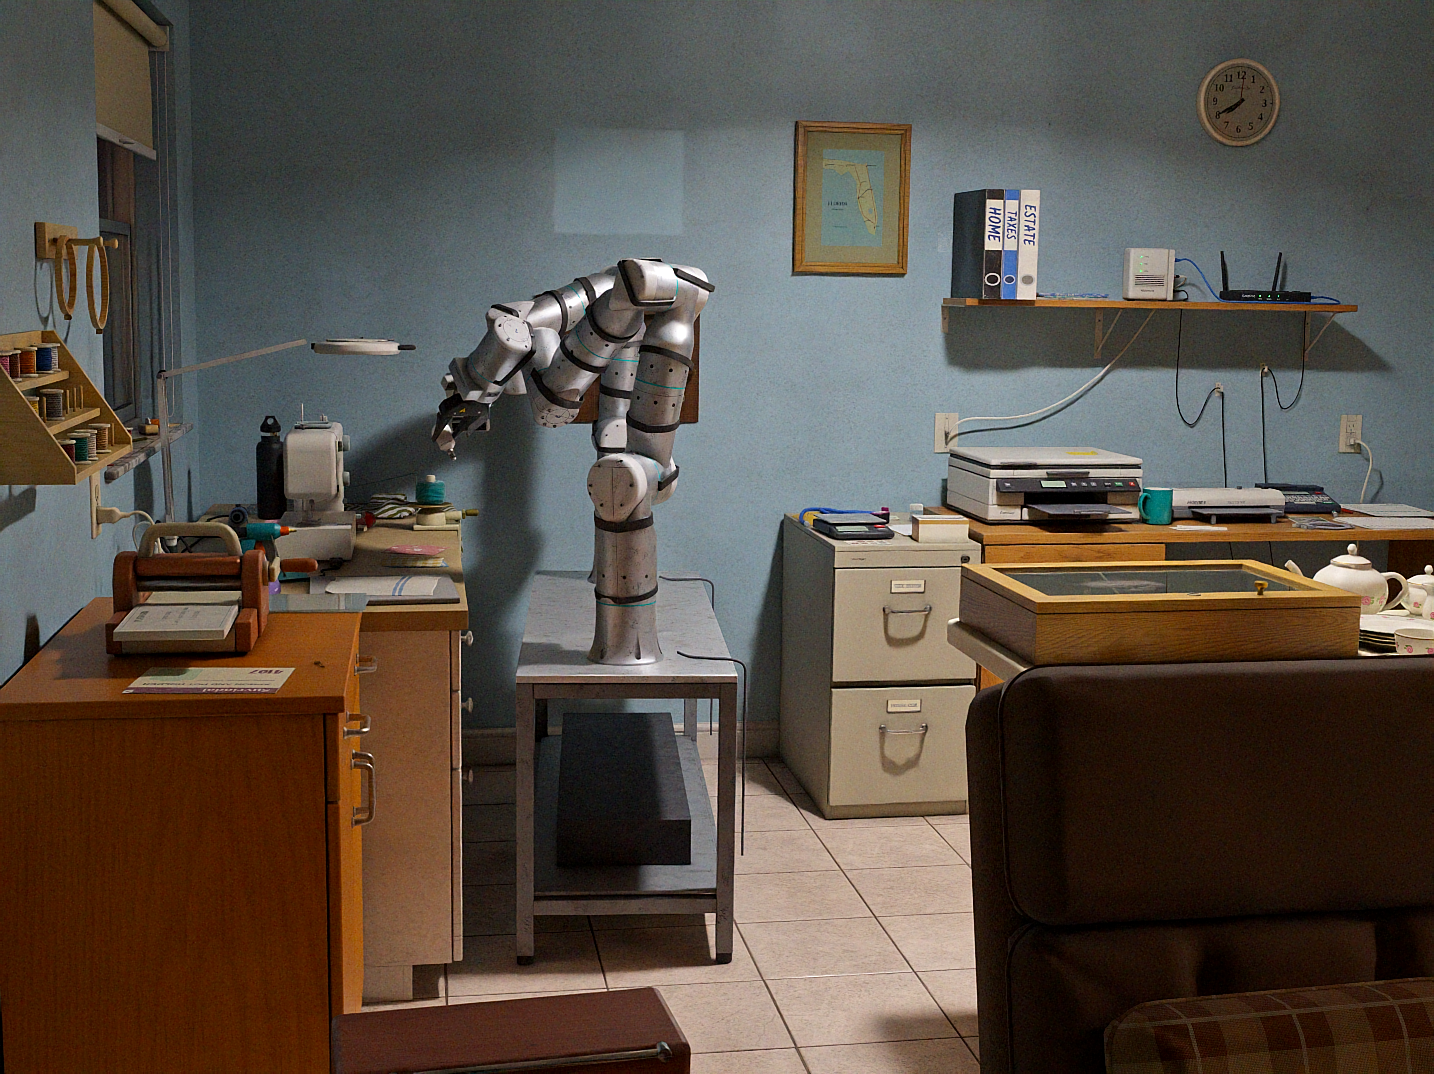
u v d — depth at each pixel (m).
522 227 4.762
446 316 4.760
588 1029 1.361
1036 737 1.470
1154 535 4.562
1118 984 1.461
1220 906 1.479
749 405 4.939
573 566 4.916
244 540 3.506
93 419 2.724
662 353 3.477
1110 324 5.090
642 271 3.414
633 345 4.439
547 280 4.793
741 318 4.900
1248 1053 1.373
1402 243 5.213
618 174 4.785
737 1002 3.332
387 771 3.248
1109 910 1.463
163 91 4.272
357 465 4.774
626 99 4.762
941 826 4.447
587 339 3.560
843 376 4.974
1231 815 1.486
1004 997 1.531
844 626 4.400
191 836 2.375
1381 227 5.194
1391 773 1.513
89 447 2.479
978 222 4.742
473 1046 1.326
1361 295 5.213
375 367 4.746
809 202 4.872
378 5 4.616
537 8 4.688
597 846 3.642
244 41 4.571
